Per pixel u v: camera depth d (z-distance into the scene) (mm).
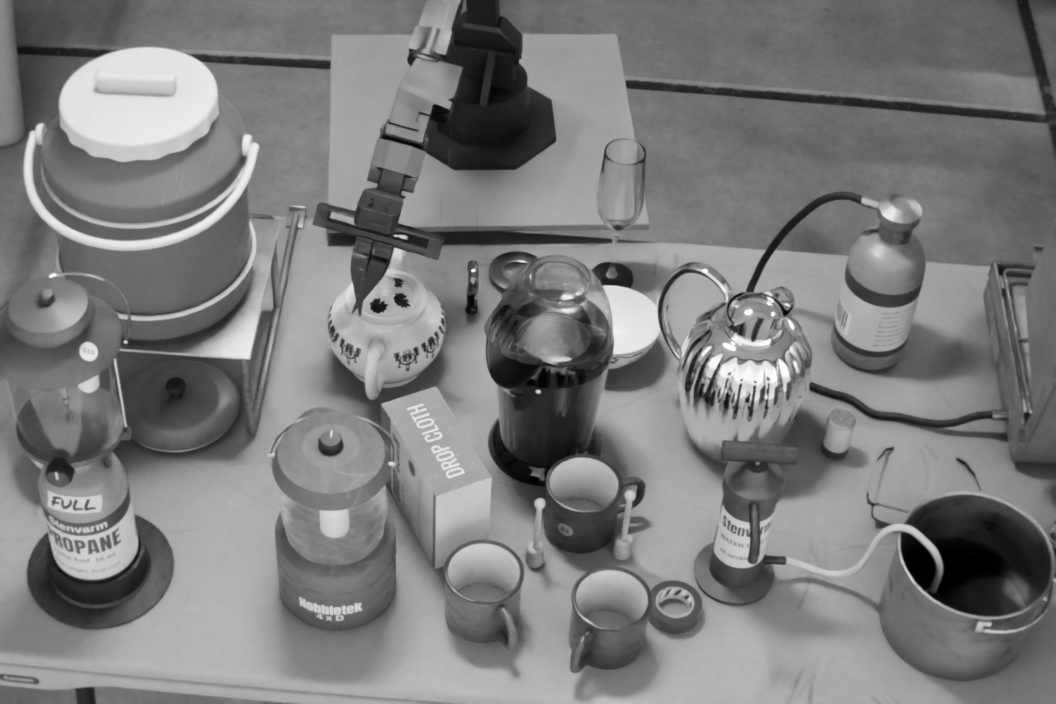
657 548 2139
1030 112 3972
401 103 2115
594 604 2057
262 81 3914
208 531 2126
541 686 1998
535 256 2459
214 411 2231
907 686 2014
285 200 3650
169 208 1977
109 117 1960
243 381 2151
